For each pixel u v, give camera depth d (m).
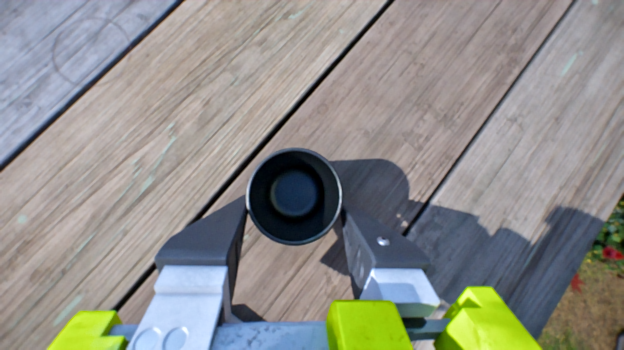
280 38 0.211
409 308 0.085
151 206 0.186
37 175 0.183
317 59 0.211
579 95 0.225
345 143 0.203
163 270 0.081
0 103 0.187
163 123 0.194
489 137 0.213
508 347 0.074
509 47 0.226
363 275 0.101
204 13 0.208
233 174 0.195
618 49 0.234
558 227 0.207
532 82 0.223
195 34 0.206
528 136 0.216
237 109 0.200
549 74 0.226
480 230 0.202
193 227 0.100
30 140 0.188
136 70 0.198
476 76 0.220
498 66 0.223
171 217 0.186
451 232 0.200
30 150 0.185
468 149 0.214
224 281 0.082
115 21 0.202
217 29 0.208
